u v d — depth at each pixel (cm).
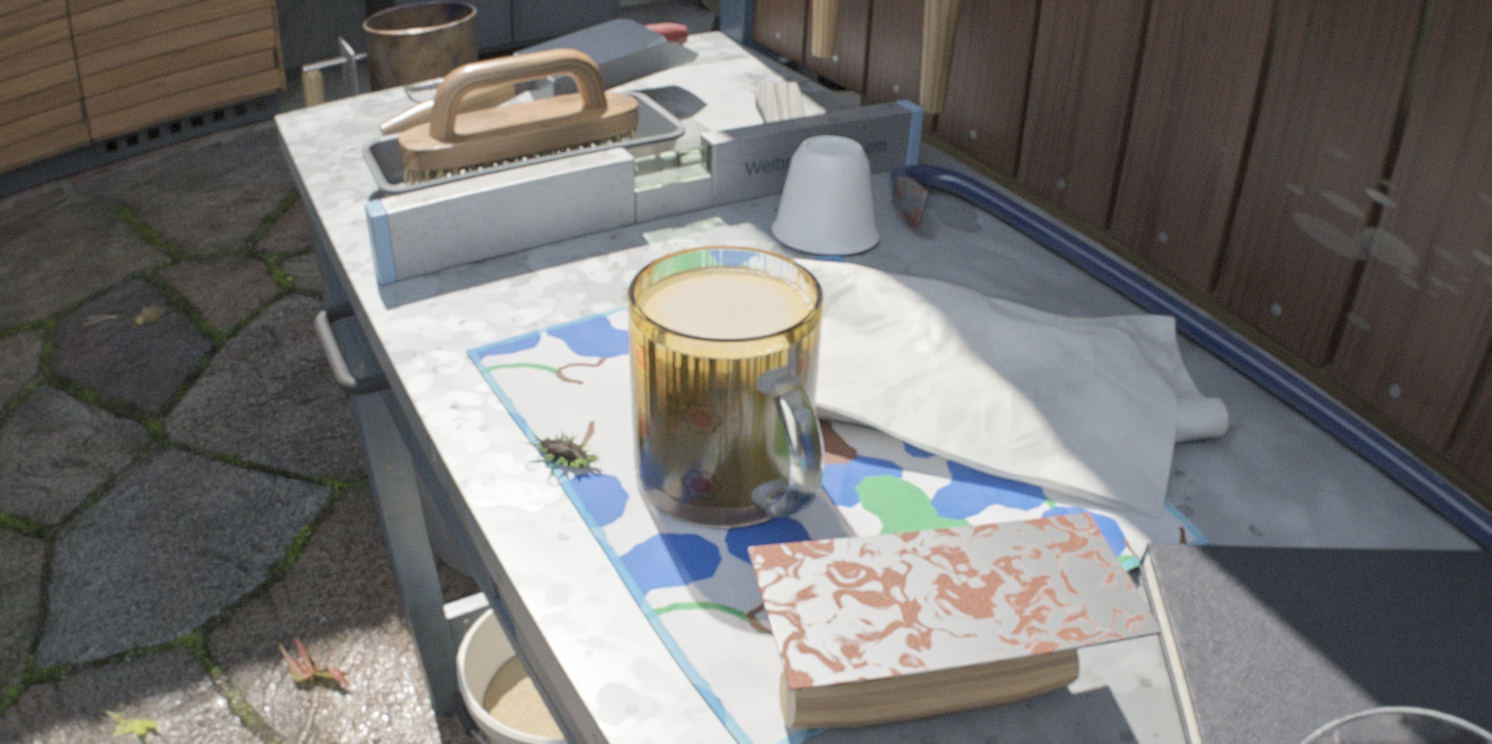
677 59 87.8
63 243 237.8
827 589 35.8
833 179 65.7
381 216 60.6
